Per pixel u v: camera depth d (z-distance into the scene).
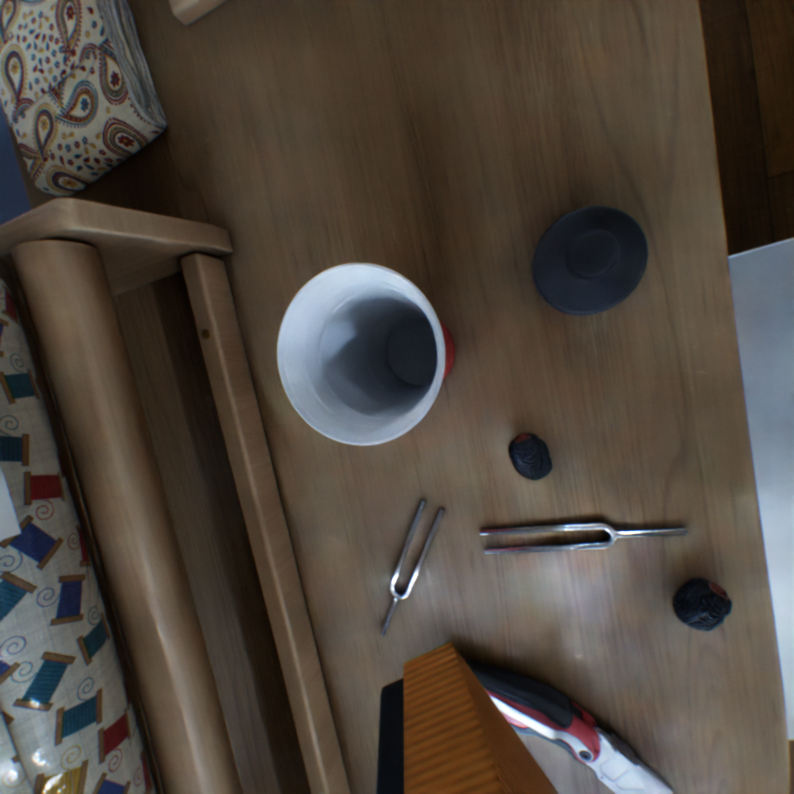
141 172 0.328
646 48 0.214
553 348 0.250
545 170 0.237
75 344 0.231
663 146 0.218
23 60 0.310
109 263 0.282
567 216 0.225
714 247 0.217
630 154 0.223
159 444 0.368
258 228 0.302
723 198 0.842
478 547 0.286
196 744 0.258
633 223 0.216
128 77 0.293
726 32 0.802
